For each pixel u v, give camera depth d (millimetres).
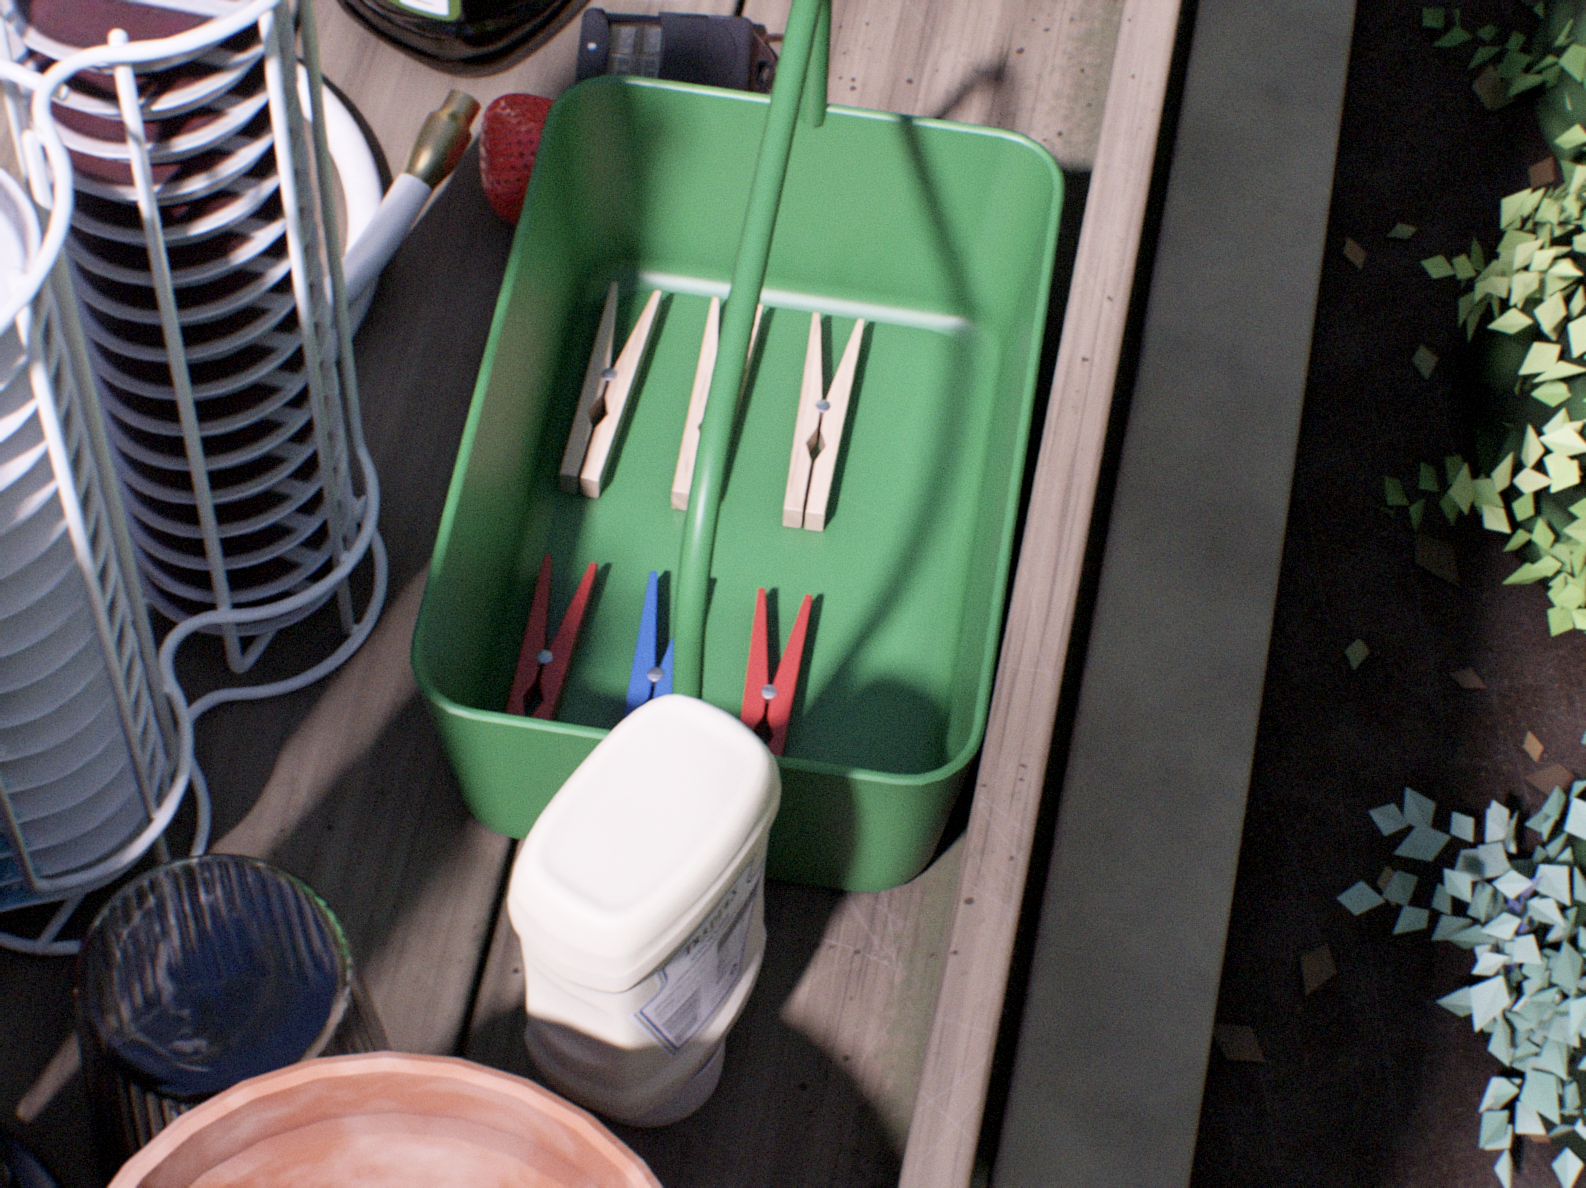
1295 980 1834
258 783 976
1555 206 1868
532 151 1047
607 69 1104
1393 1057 1813
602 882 803
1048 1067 1774
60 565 814
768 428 1042
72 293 782
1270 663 1937
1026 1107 1762
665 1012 853
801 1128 929
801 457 1025
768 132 886
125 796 909
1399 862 1874
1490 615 1960
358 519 1015
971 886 835
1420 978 1838
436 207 1085
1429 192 2120
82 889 930
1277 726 1916
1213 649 1910
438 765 982
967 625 983
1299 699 1925
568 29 1126
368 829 970
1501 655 1947
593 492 1024
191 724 933
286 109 816
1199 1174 1774
